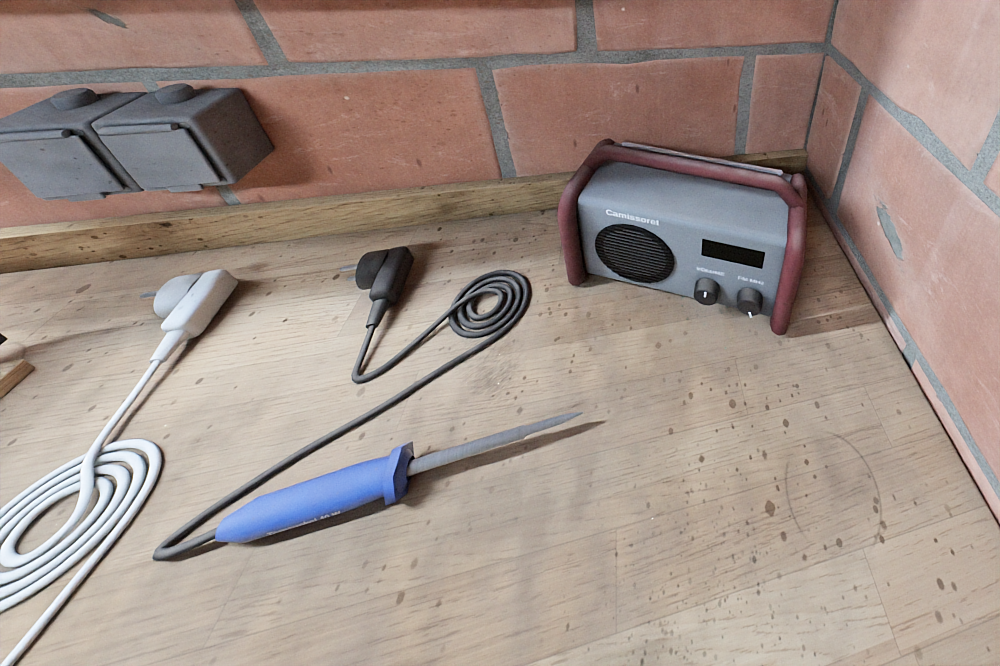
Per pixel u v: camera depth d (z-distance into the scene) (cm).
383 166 47.1
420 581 26.0
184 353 36.4
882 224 42.9
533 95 47.0
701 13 46.7
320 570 26.2
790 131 58.4
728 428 34.0
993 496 30.9
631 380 36.7
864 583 27.1
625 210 38.7
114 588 25.1
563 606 25.5
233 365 35.8
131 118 34.3
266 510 26.8
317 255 45.6
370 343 38.0
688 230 38.0
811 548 28.3
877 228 43.9
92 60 36.1
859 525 29.5
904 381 37.9
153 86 38.3
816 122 56.8
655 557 27.5
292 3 37.3
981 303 31.1
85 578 25.4
